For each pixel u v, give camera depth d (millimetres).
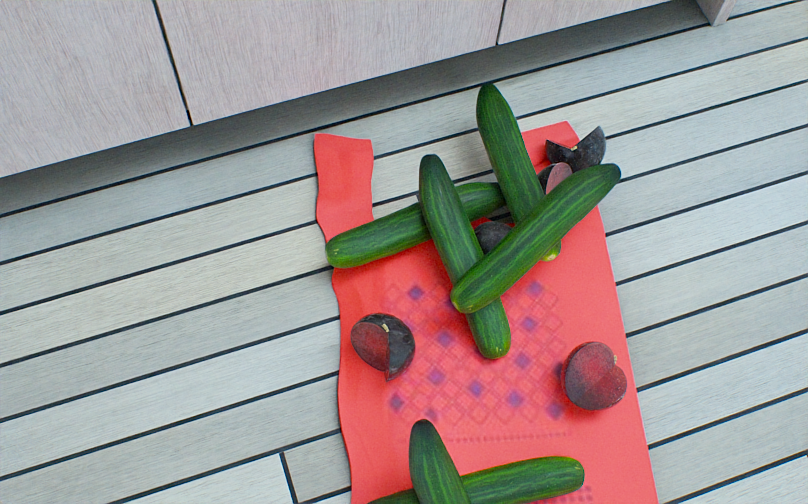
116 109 806
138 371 864
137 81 784
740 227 951
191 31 753
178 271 909
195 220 934
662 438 852
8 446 829
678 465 841
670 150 989
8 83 733
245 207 942
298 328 887
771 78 1035
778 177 979
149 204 940
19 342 872
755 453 848
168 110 832
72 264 909
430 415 836
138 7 709
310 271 914
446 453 738
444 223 847
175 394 855
